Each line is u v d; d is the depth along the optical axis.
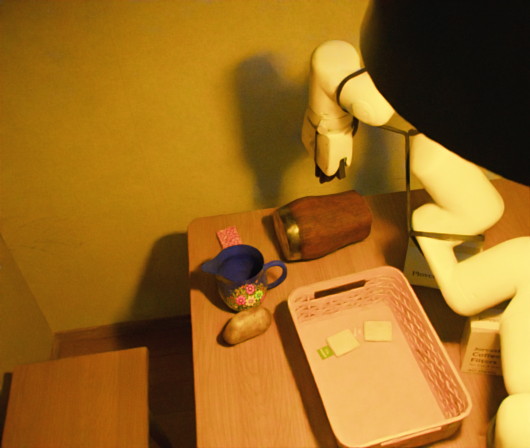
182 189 1.735
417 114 0.390
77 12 1.353
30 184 1.667
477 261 1.025
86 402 1.520
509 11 0.350
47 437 1.466
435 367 1.131
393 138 1.689
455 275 1.040
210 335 1.275
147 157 1.646
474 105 0.356
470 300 1.025
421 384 1.165
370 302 1.278
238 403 1.169
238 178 1.729
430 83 0.376
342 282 1.229
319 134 1.088
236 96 1.544
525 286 0.973
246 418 1.148
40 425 1.488
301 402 1.161
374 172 1.767
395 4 0.413
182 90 1.516
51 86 1.471
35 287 1.952
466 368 1.168
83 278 1.946
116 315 2.090
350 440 1.102
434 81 0.373
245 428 1.135
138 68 1.462
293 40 1.454
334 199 1.336
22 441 1.464
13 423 1.497
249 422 1.142
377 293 1.268
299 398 1.167
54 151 1.601
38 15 1.349
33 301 1.968
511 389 0.866
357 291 1.253
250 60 1.479
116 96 1.508
